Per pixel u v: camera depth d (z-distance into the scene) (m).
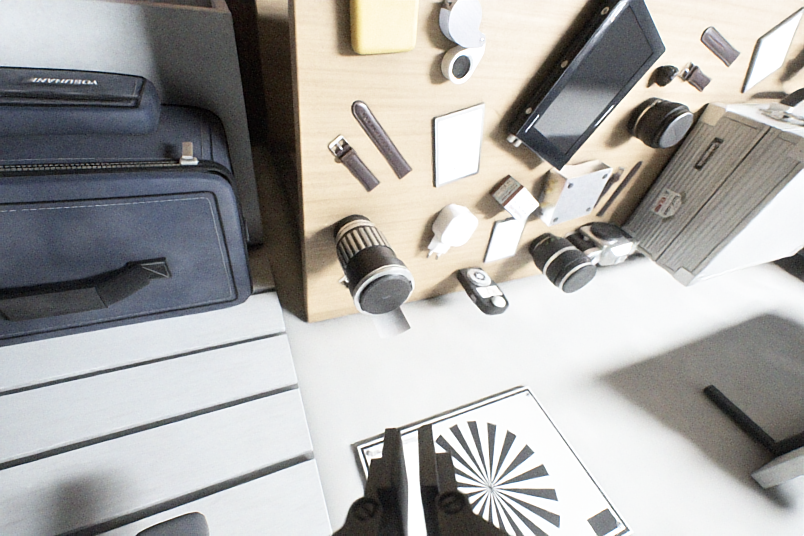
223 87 0.526
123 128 0.389
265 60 0.839
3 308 0.337
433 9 0.345
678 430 0.553
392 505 0.125
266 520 0.379
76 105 0.366
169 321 0.547
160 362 0.495
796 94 0.590
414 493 0.433
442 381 0.562
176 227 0.390
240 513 0.380
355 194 0.459
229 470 0.409
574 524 0.432
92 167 0.339
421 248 0.580
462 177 0.501
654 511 0.461
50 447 0.404
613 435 0.533
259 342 0.541
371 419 0.501
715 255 0.625
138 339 0.517
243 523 0.374
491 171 0.520
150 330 0.531
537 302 0.729
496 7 0.365
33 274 0.366
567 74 0.417
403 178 0.470
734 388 0.631
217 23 0.473
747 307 0.812
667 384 0.617
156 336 0.525
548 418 0.532
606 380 0.606
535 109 0.435
